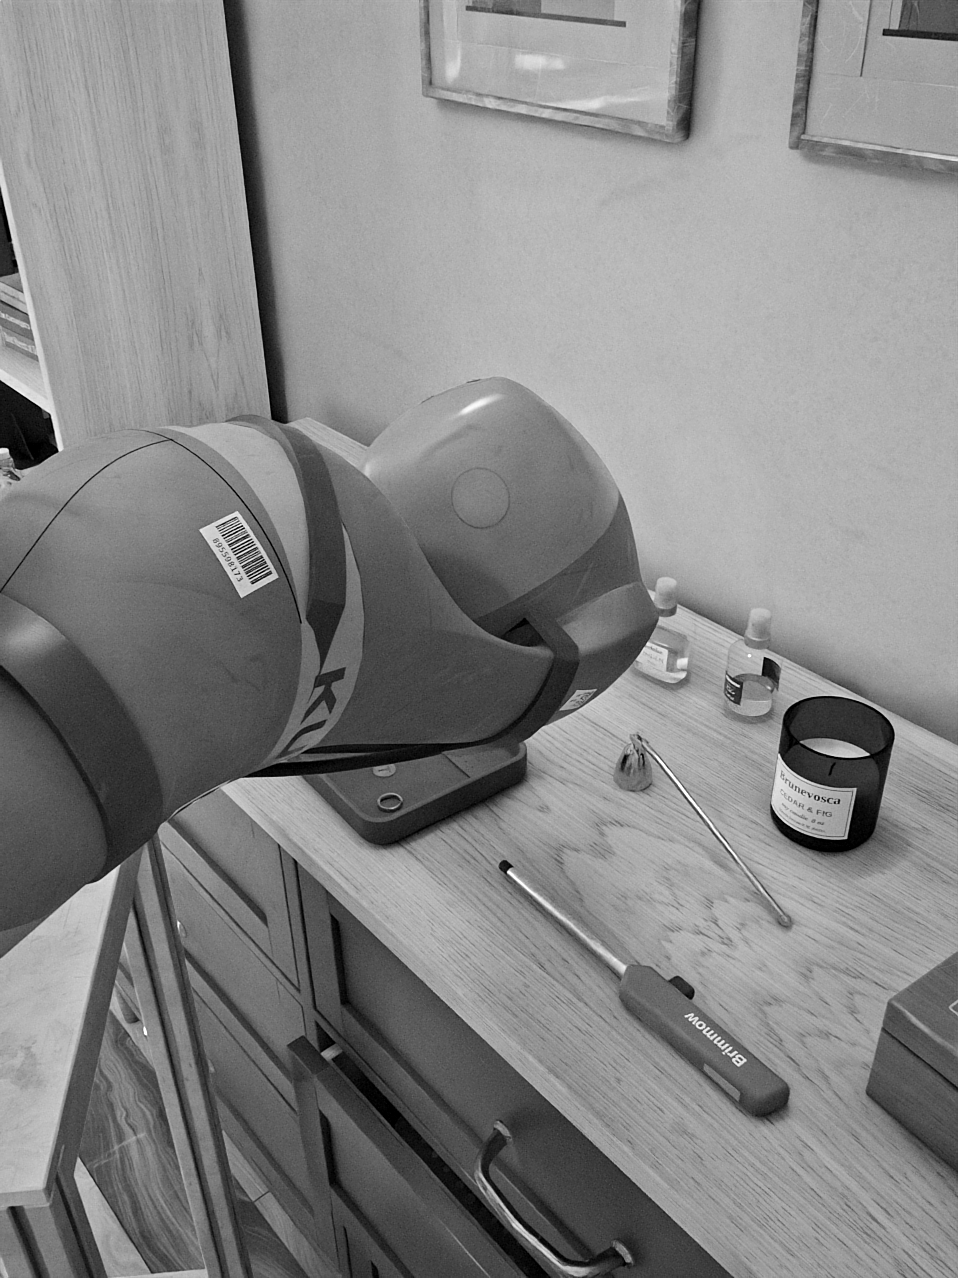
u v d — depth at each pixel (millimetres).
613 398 1253
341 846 941
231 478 410
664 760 1024
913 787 987
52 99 1403
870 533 1063
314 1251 1558
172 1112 1184
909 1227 668
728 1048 750
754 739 1046
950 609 1028
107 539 383
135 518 387
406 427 553
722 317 1104
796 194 997
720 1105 737
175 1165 1666
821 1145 712
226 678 393
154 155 1507
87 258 1506
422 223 1393
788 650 1191
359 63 1376
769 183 1013
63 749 361
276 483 423
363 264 1514
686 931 858
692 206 1084
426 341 1470
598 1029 787
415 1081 978
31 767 355
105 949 841
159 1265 1546
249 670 399
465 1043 870
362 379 1612
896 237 942
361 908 895
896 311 965
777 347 1068
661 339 1172
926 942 845
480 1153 853
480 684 505
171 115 1501
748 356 1097
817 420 1064
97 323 1549
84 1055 779
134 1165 1668
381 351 1553
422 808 941
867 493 1051
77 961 817
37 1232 697
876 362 996
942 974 711
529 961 838
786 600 1169
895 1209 677
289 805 984
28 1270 717
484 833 951
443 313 1424
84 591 376
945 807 965
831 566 1111
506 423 544
